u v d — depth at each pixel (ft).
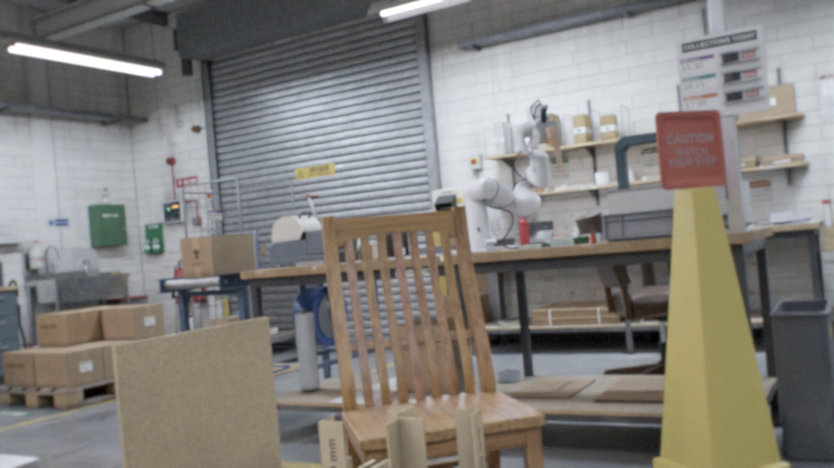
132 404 5.341
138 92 30.120
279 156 26.499
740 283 9.215
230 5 25.884
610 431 11.810
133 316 19.662
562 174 21.742
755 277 19.344
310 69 25.720
